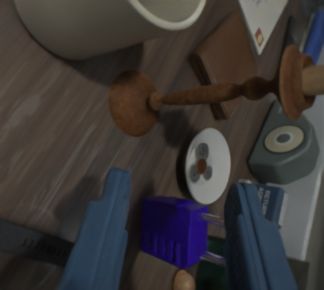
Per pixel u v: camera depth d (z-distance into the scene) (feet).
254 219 0.380
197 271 1.034
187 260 0.694
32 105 0.586
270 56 1.459
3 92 0.546
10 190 0.560
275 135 1.290
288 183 1.256
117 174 0.426
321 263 1.161
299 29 1.770
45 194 0.612
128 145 0.780
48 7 0.474
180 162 0.948
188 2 0.519
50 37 0.543
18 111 0.567
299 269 0.992
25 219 0.583
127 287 0.793
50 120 0.616
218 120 1.113
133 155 0.794
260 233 0.362
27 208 0.585
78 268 0.302
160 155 0.875
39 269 0.608
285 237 1.255
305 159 1.176
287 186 1.388
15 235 0.557
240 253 0.380
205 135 0.960
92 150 0.696
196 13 0.483
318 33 1.459
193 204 0.766
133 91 0.738
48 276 0.623
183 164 0.907
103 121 0.717
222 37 1.010
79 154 0.670
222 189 1.027
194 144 0.923
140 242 0.824
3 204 0.552
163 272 0.902
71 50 0.568
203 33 1.022
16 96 0.563
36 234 0.588
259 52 1.341
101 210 0.367
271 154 1.228
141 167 0.818
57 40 0.543
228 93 0.562
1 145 0.546
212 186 1.020
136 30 0.441
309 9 1.758
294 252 1.198
